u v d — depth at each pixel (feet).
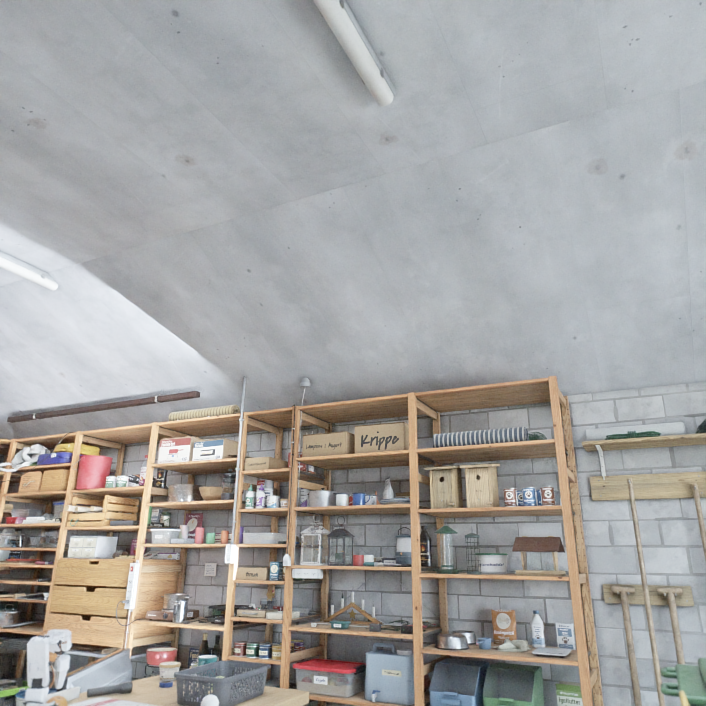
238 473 13.314
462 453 11.689
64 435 16.402
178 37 6.945
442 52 7.108
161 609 14.005
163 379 14.868
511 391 11.604
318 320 12.146
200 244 11.269
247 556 14.553
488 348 11.745
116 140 8.680
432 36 6.892
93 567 14.398
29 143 8.765
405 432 12.117
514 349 11.620
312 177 9.472
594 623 10.832
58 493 15.958
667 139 8.105
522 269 10.181
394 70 7.378
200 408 15.507
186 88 7.700
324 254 10.830
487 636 11.568
